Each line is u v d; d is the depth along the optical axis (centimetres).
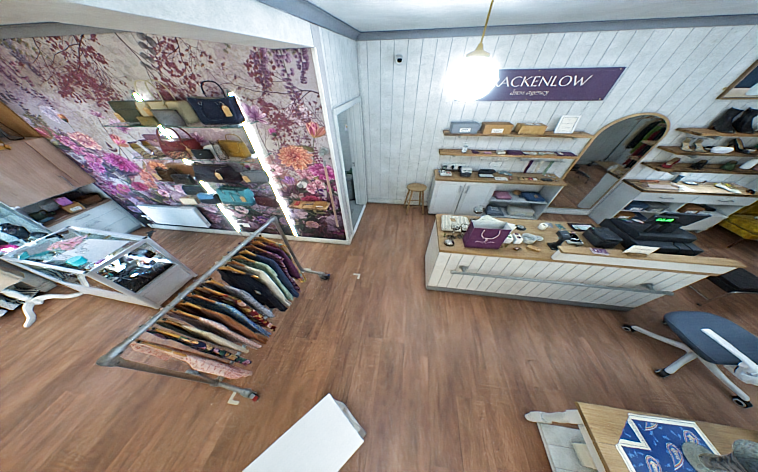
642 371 176.3
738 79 212.0
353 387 171.2
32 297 223.8
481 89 117.6
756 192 266.3
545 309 222.4
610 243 178.7
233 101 166.9
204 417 158.1
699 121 243.2
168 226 342.1
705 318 174.6
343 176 239.4
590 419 104.1
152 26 68.3
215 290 153.8
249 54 153.1
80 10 49.5
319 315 221.8
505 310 222.3
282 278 185.6
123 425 155.3
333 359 188.0
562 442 132.9
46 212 274.1
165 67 167.5
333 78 183.3
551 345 193.9
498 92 248.1
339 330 208.7
